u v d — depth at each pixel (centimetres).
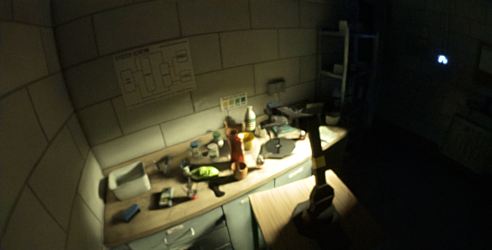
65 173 51.3
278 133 107.0
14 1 22.5
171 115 106.2
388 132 257.1
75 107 75.2
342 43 162.2
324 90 171.1
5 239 12.9
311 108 143.6
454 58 130.9
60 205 40.6
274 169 96.5
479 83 104.8
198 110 114.1
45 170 38.7
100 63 75.7
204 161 107.5
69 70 67.6
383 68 236.3
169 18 85.5
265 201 81.8
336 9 142.2
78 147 70.2
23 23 30.7
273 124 101.2
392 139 246.5
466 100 128.3
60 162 50.0
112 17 70.5
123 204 78.6
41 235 25.5
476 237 67.3
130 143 98.6
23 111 32.6
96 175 82.2
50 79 52.8
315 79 159.0
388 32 207.8
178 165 105.6
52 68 55.2
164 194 81.7
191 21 91.9
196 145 105.9
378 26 210.0
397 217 133.2
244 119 124.8
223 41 105.5
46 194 35.2
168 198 79.5
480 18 76.4
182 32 91.9
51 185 39.6
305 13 127.1
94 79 76.7
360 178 191.0
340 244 52.5
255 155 108.8
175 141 113.5
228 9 99.0
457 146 144.8
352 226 62.5
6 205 17.3
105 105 84.2
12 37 25.6
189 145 117.0
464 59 117.7
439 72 157.1
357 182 186.6
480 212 84.7
